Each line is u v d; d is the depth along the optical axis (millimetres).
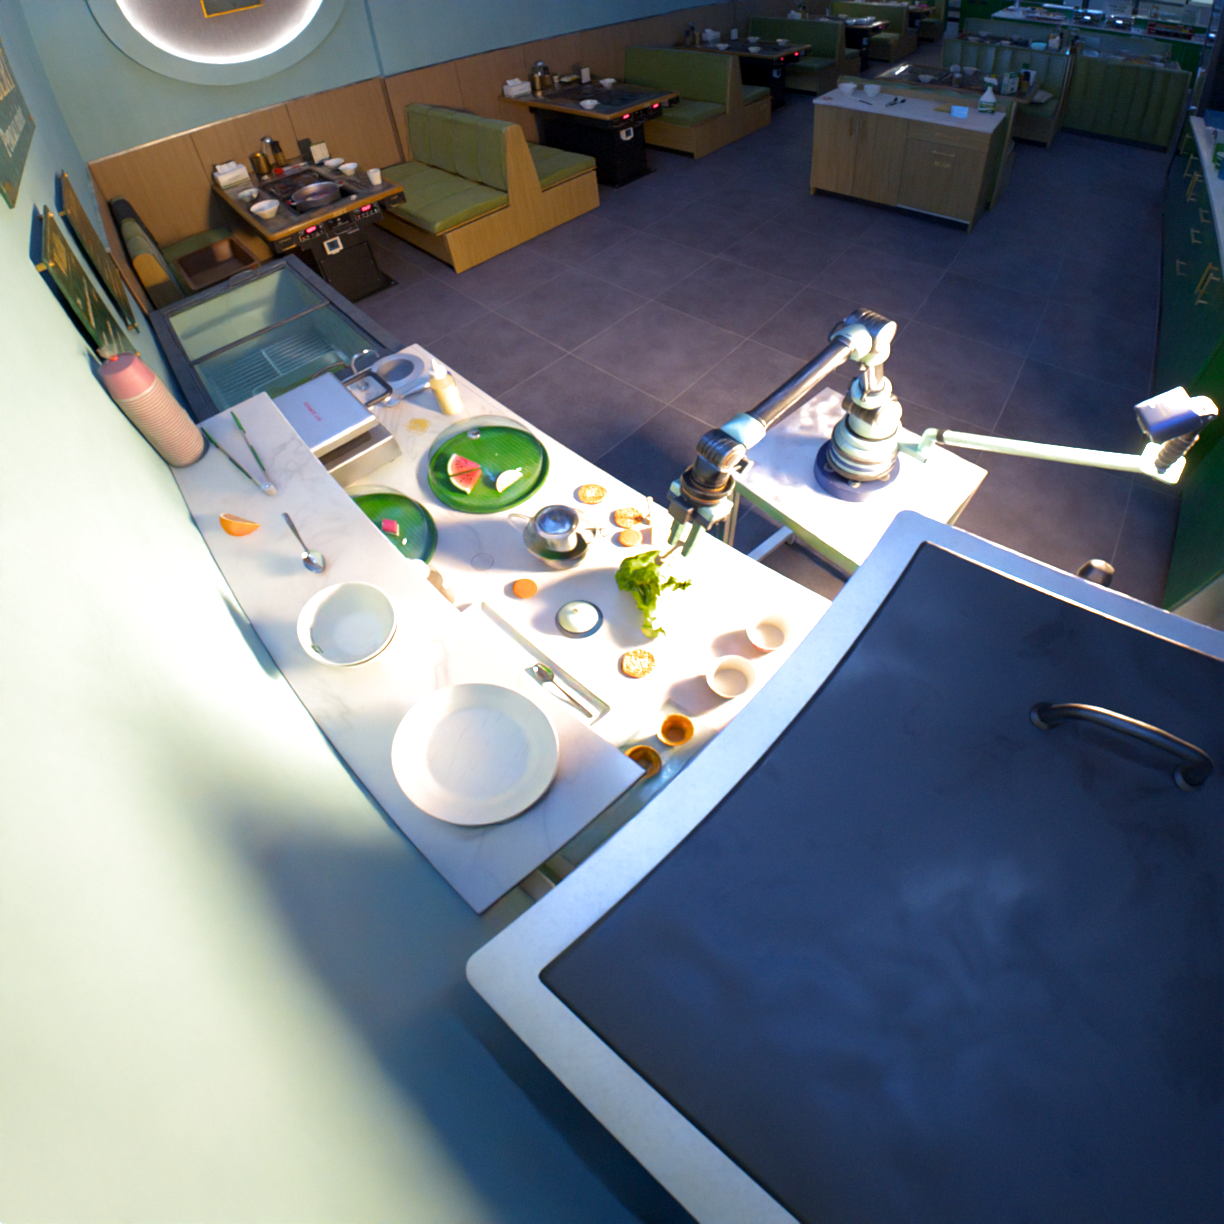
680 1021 113
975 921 135
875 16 8467
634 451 2250
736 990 125
